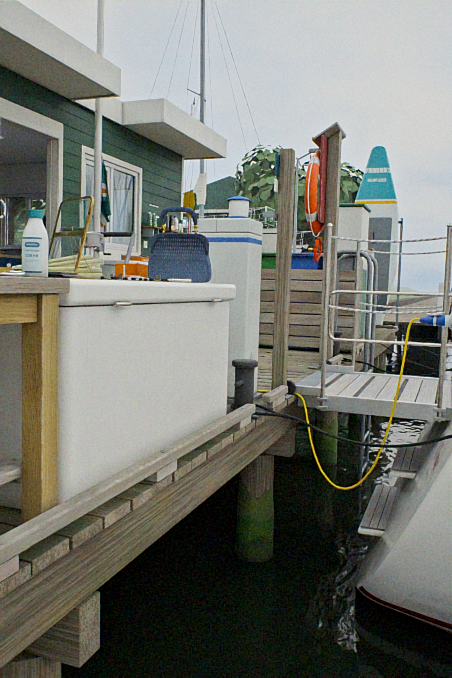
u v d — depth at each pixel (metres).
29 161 10.128
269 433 3.176
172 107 7.532
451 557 2.444
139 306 1.827
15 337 1.549
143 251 8.354
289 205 3.222
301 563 3.666
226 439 2.402
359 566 3.645
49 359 1.397
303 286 5.737
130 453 1.825
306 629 2.951
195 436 2.108
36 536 1.292
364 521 3.538
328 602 3.213
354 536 4.090
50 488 1.427
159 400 1.989
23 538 1.252
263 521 3.658
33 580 1.384
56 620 1.476
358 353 5.703
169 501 2.057
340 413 8.139
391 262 9.633
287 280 3.254
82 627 1.569
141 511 1.868
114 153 7.512
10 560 1.223
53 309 1.401
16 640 1.337
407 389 3.713
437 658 2.736
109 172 7.515
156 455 1.860
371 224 9.756
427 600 2.633
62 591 1.494
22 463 1.412
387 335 8.160
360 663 2.688
